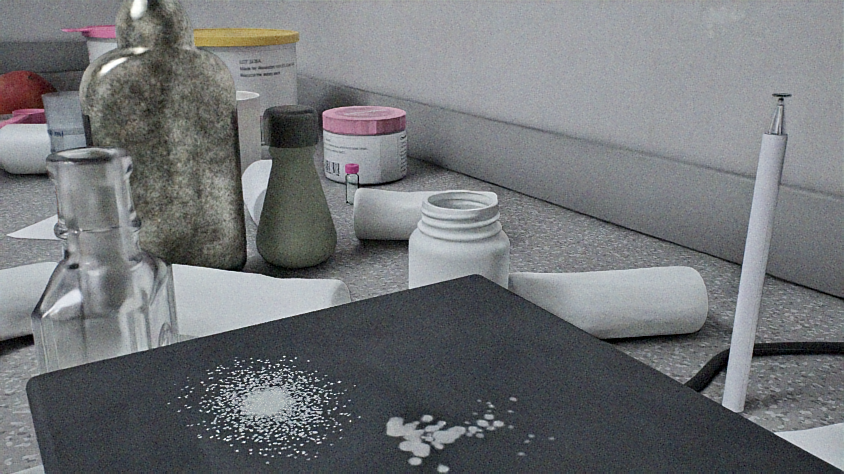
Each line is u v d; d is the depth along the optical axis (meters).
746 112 0.500
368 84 0.890
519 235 0.571
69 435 0.170
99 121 0.407
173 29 0.411
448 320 0.227
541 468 0.159
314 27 0.976
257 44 0.759
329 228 0.501
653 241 0.560
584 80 0.611
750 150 0.502
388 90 0.856
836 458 0.305
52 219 0.600
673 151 0.552
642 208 0.571
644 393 0.188
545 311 0.234
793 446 0.167
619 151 0.580
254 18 1.128
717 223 0.519
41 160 0.720
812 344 0.390
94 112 0.406
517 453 0.163
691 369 0.375
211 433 0.170
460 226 0.334
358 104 0.896
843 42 0.443
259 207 0.543
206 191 0.446
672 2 0.531
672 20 0.534
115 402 0.183
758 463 0.161
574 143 0.617
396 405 0.182
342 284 0.384
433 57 0.774
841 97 0.449
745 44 0.492
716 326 0.422
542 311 0.234
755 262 0.315
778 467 0.160
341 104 0.931
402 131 0.715
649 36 0.552
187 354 0.206
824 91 0.456
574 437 0.169
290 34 0.793
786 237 0.480
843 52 0.444
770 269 0.493
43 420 0.176
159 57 0.409
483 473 0.157
